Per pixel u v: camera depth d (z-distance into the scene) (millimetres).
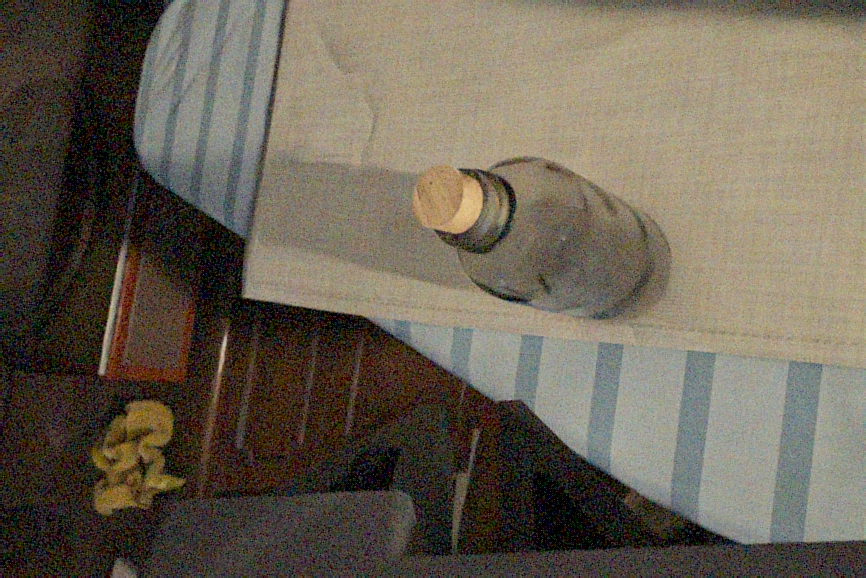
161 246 732
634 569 86
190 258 757
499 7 312
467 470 1129
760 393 236
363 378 944
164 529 98
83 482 868
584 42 287
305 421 869
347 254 342
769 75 246
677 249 256
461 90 318
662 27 270
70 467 887
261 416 826
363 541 93
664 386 253
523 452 132
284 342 843
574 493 125
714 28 259
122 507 780
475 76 314
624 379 262
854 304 223
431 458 121
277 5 395
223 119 408
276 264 368
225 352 765
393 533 93
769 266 238
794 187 237
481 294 298
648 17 273
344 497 98
